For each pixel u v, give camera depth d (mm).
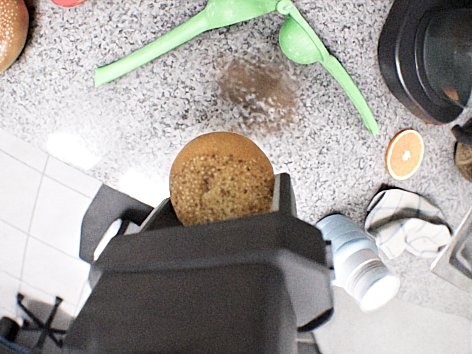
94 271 110
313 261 89
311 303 98
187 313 77
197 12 240
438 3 233
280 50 268
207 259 94
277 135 301
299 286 93
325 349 1270
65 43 225
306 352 1250
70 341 76
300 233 98
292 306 99
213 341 66
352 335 1178
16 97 231
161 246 109
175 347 65
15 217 1149
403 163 342
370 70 292
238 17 196
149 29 238
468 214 429
